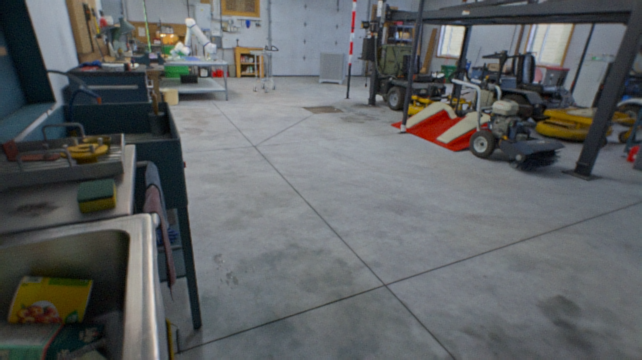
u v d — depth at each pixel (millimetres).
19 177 750
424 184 3225
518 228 2521
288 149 4029
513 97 5532
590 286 1935
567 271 2056
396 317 1646
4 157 897
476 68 10477
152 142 1141
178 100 6565
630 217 2781
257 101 6872
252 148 3999
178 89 6143
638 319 1711
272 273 1907
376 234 2346
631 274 2059
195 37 9927
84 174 808
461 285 1889
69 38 2721
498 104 3896
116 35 5003
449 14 5258
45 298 561
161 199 998
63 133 1549
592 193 3217
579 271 2062
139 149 1131
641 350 1532
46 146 889
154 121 1714
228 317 1595
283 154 3849
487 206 2844
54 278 597
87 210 679
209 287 1778
